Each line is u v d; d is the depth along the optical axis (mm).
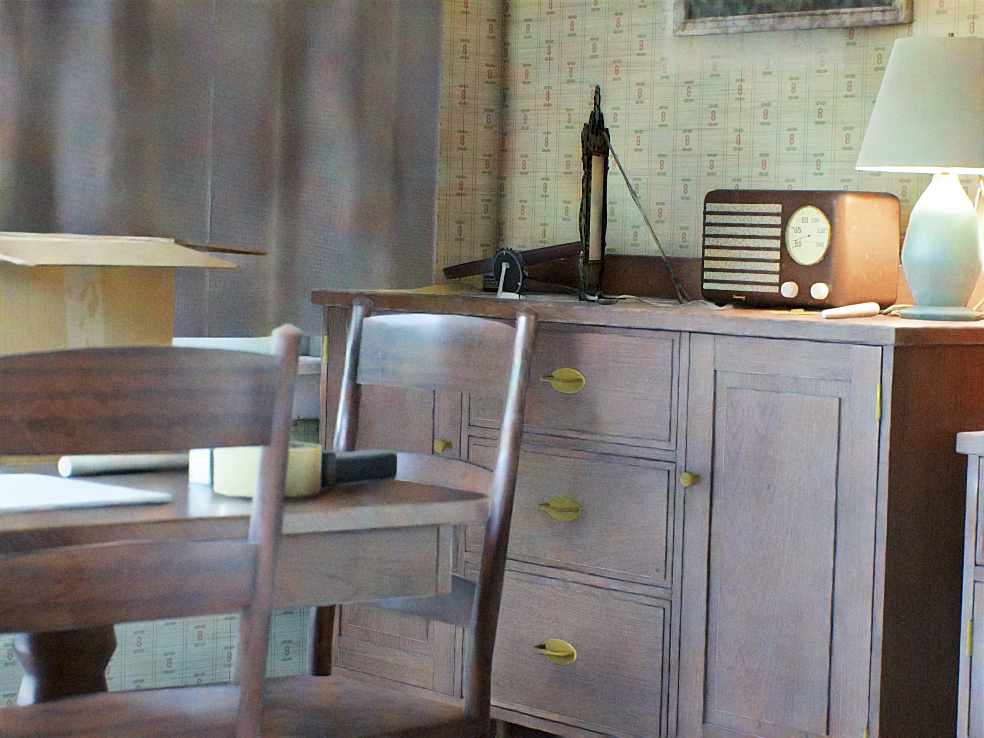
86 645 2843
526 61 5006
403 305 4478
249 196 4575
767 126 4502
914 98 3812
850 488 3695
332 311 4672
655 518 4009
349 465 2709
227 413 2307
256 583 2380
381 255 4783
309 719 3011
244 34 4546
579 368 4142
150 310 2963
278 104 4640
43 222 4364
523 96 5015
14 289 2839
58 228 4368
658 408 3999
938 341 3668
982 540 3579
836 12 4340
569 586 4176
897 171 4271
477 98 5021
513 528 4278
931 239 3860
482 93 5029
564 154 4923
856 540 3687
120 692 2295
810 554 3759
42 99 4347
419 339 3254
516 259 4366
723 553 3900
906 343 3624
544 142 4968
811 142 4421
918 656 3708
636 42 4760
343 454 2725
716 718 3925
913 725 3710
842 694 3713
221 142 4540
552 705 4208
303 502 2553
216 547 2332
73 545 2313
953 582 3748
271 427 2356
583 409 4136
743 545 3866
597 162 4422
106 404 2217
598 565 4114
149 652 4608
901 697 3689
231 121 4545
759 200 4175
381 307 4529
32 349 2859
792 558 3788
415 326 3260
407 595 2627
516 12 5027
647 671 4029
